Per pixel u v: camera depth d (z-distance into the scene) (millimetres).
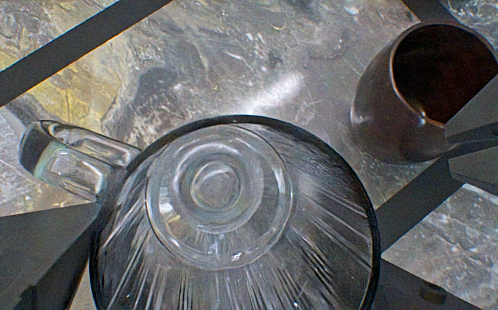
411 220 351
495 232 351
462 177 124
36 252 81
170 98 371
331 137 368
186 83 376
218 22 393
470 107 127
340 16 399
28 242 85
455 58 317
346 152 365
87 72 375
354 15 400
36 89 369
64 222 99
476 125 124
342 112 374
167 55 382
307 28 394
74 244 91
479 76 304
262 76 380
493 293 339
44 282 75
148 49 383
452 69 328
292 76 381
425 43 317
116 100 369
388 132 293
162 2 396
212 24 392
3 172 349
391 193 357
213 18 393
